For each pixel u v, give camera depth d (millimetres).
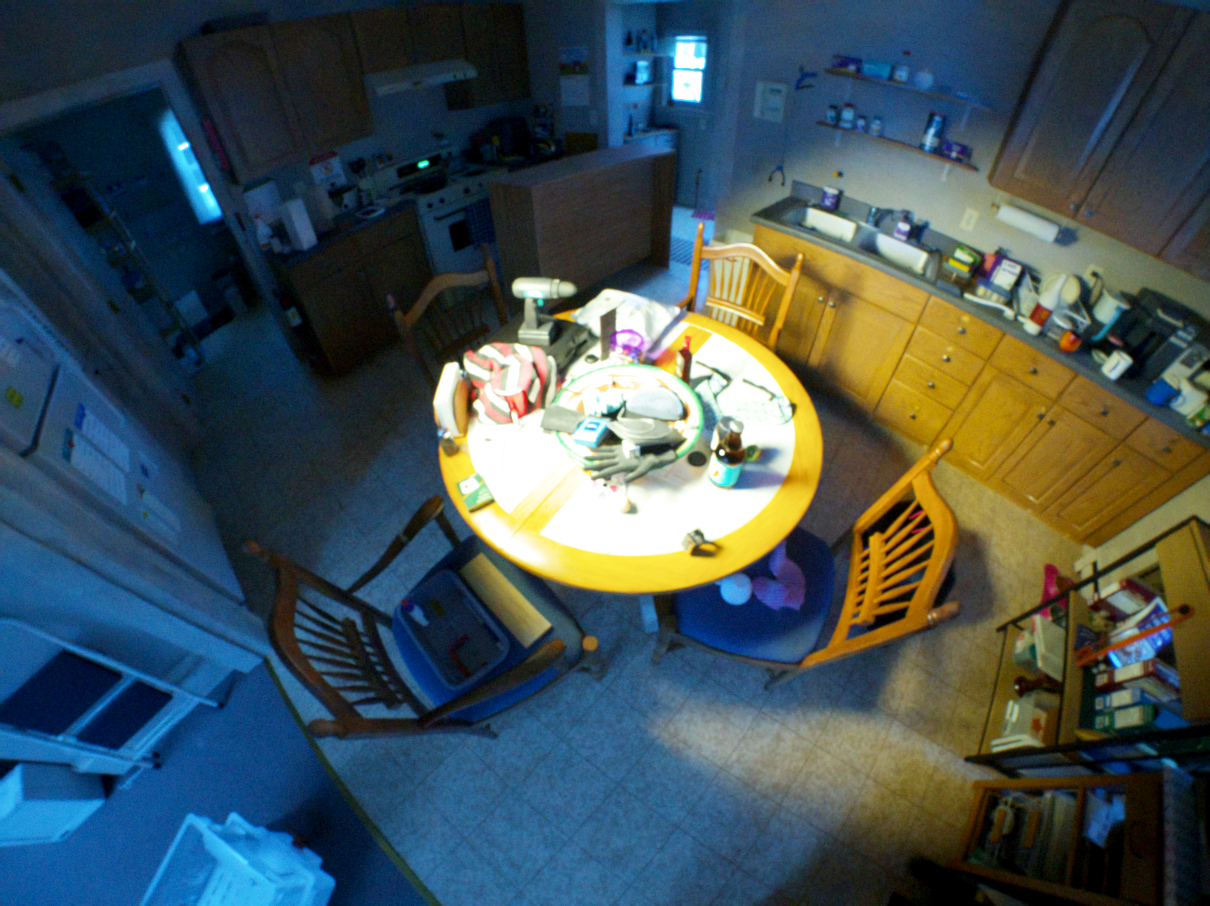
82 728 832
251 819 981
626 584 871
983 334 1408
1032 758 881
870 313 1755
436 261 2618
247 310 3483
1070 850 555
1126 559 827
